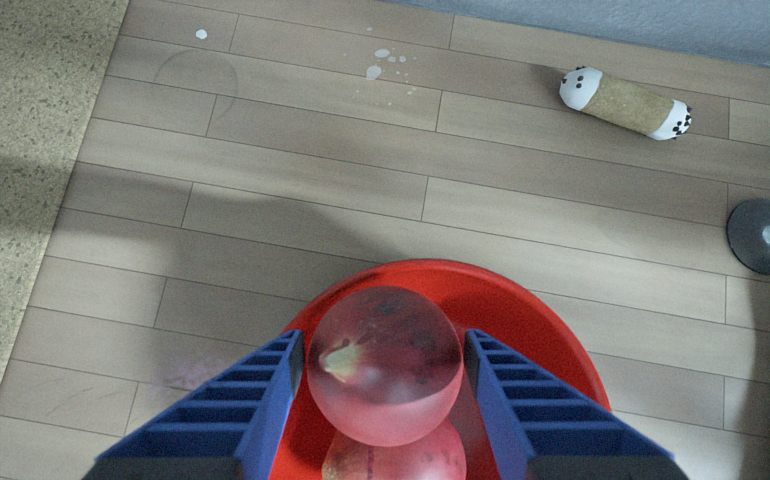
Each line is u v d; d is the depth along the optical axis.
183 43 0.289
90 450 0.239
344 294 0.195
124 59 0.285
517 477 0.096
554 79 0.290
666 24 0.315
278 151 0.276
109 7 0.288
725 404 0.253
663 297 0.264
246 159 0.274
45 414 0.242
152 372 0.248
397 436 0.140
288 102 0.282
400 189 0.273
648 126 0.267
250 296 0.258
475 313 0.234
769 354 0.259
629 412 0.250
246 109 0.281
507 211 0.272
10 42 0.282
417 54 0.291
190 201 0.268
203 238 0.264
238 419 0.109
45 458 0.238
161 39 0.289
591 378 0.177
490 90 0.288
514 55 0.293
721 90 0.292
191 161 0.273
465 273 0.186
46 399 0.244
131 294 0.256
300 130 0.279
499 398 0.111
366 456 0.170
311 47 0.290
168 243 0.263
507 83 0.289
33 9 0.287
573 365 0.188
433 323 0.149
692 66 0.295
